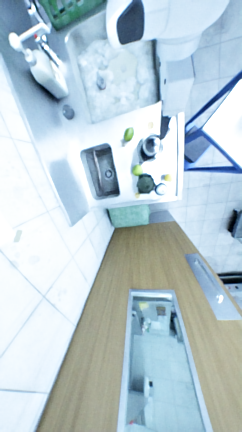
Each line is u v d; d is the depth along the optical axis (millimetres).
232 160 481
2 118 284
